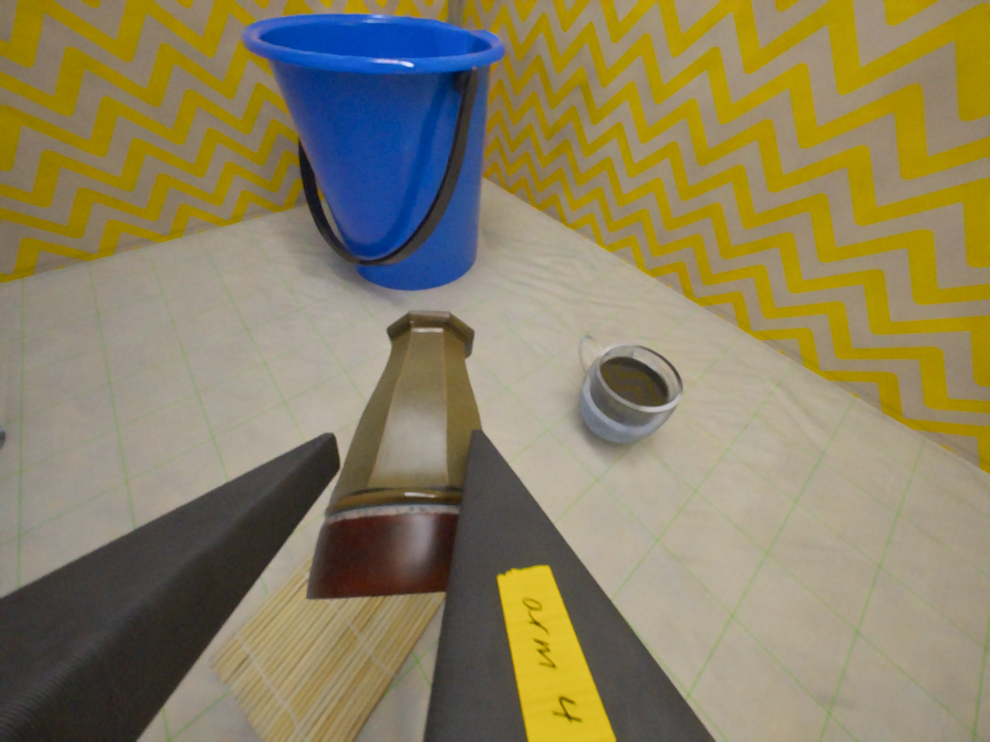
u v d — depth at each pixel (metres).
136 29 0.403
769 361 0.447
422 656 0.244
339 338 0.432
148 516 0.291
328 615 0.249
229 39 0.453
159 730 0.216
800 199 0.369
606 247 0.594
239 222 0.589
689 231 0.473
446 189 0.342
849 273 0.368
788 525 0.316
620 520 0.310
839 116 0.321
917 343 0.354
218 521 0.076
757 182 0.390
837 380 0.424
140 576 0.061
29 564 0.266
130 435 0.336
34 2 0.355
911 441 0.381
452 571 0.061
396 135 0.329
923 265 0.325
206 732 0.216
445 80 0.312
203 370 0.389
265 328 0.436
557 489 0.325
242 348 0.413
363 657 0.235
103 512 0.292
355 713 0.217
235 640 0.236
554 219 0.656
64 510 0.291
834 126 0.326
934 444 0.380
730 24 0.347
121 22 0.394
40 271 0.477
